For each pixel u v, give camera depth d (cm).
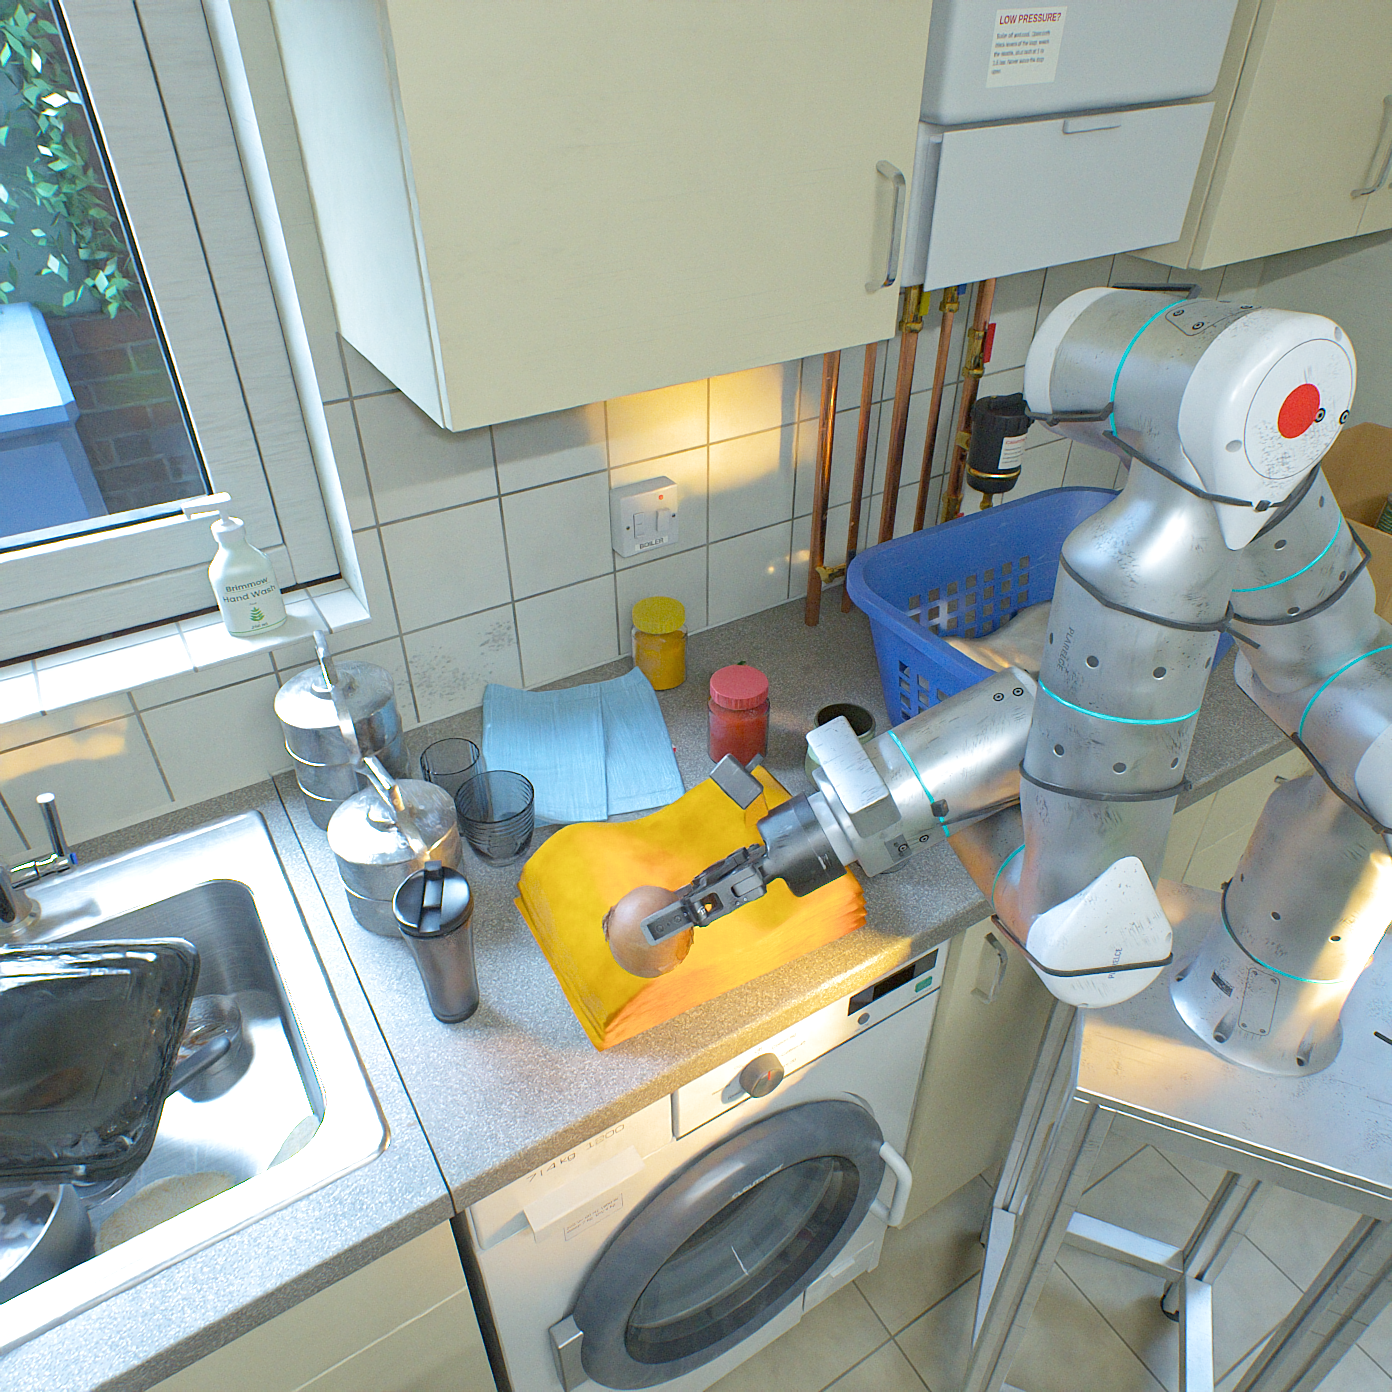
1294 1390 112.3
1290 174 123.0
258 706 121.8
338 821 104.1
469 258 76.9
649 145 79.8
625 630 146.3
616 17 73.9
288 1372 89.5
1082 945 71.9
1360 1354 158.0
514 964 103.7
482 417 83.8
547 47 72.5
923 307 132.5
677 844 108.7
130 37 94.9
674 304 87.9
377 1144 87.9
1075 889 72.0
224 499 111.8
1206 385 56.5
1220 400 55.8
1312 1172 92.8
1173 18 104.2
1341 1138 93.9
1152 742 66.3
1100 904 71.1
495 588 131.1
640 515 132.9
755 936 100.7
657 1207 110.3
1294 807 88.0
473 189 74.6
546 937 102.8
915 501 165.2
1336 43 115.6
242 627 118.7
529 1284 107.2
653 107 78.5
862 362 144.5
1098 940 72.0
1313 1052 98.5
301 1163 86.8
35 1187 102.1
